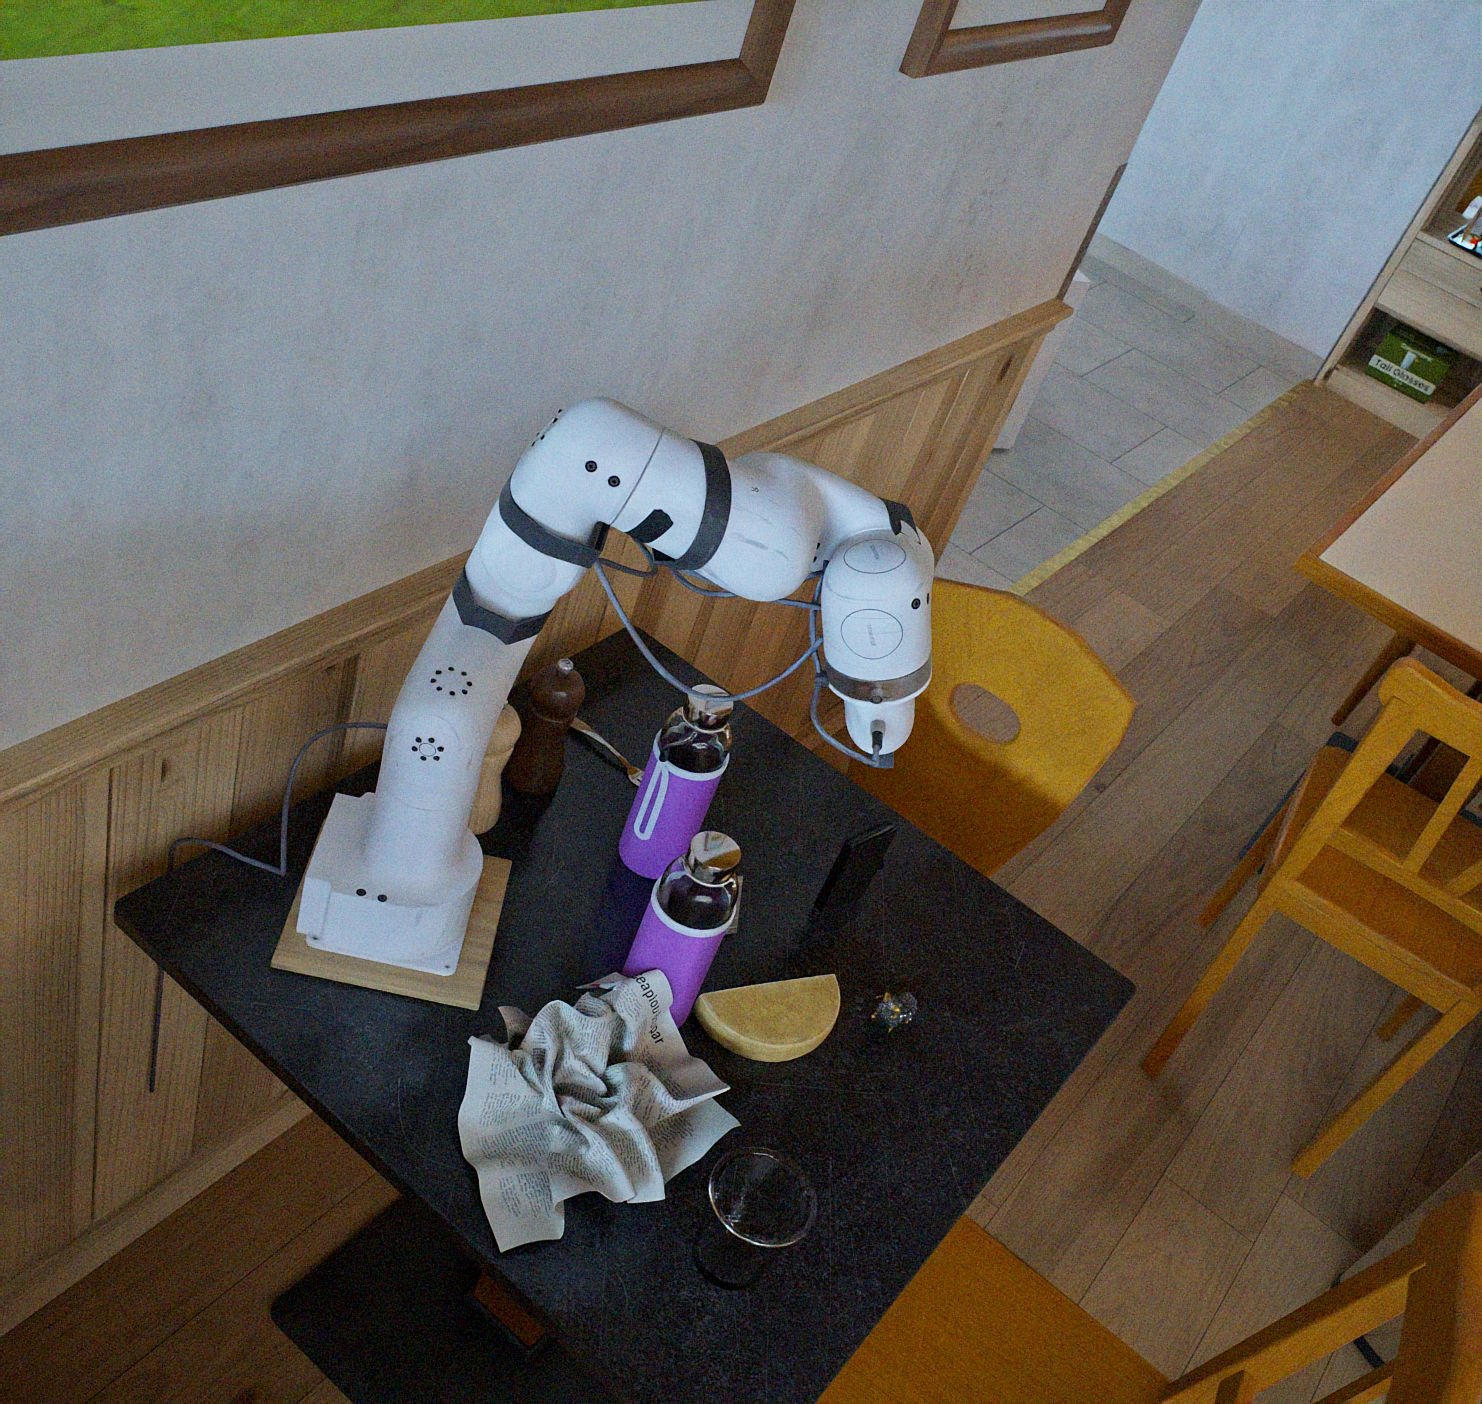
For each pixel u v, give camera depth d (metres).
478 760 1.217
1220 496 4.199
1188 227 5.143
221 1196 1.910
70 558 1.108
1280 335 5.056
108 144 0.910
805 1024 1.372
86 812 1.275
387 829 1.257
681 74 1.306
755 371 1.794
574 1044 1.260
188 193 0.961
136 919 1.293
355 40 1.014
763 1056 1.354
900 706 1.108
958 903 1.588
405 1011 1.298
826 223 1.711
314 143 1.022
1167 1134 2.415
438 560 1.499
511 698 1.636
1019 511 3.818
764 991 1.386
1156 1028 2.586
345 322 1.187
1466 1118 2.629
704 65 1.330
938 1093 1.391
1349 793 2.116
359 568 1.401
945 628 1.908
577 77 1.212
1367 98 4.628
